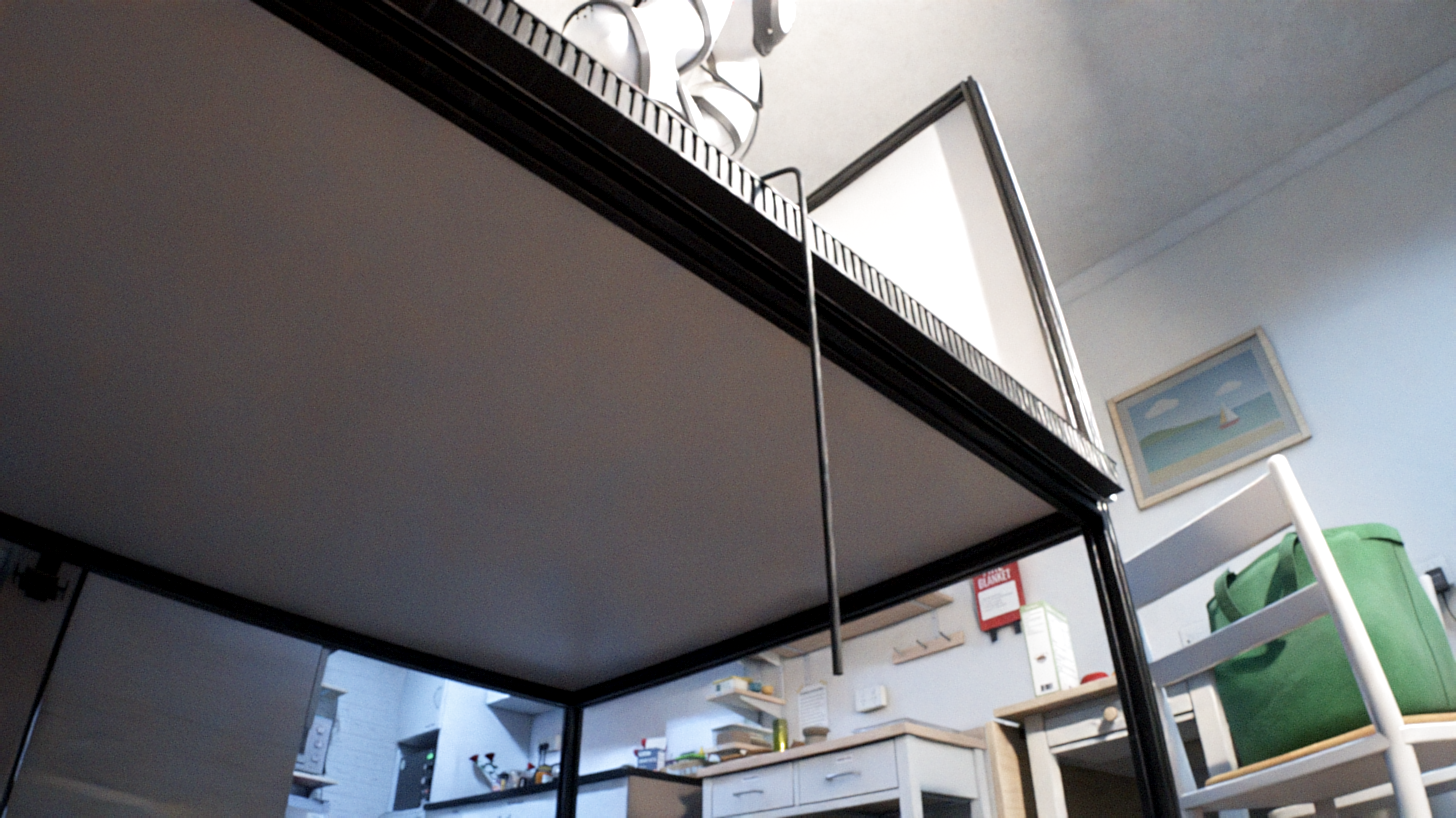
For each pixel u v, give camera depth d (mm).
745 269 673
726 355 816
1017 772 1653
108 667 1346
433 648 1551
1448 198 2038
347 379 842
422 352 807
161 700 1391
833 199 1898
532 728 4469
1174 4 2056
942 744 2372
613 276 725
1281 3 2023
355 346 797
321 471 998
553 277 724
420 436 932
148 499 1069
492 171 626
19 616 1209
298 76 546
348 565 1234
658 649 1531
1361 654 807
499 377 842
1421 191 2109
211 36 513
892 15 2126
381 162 614
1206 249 2627
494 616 1398
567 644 1512
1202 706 1407
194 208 641
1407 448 1910
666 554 1186
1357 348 2113
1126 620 954
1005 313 1368
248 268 703
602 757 3898
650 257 706
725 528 1120
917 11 2115
